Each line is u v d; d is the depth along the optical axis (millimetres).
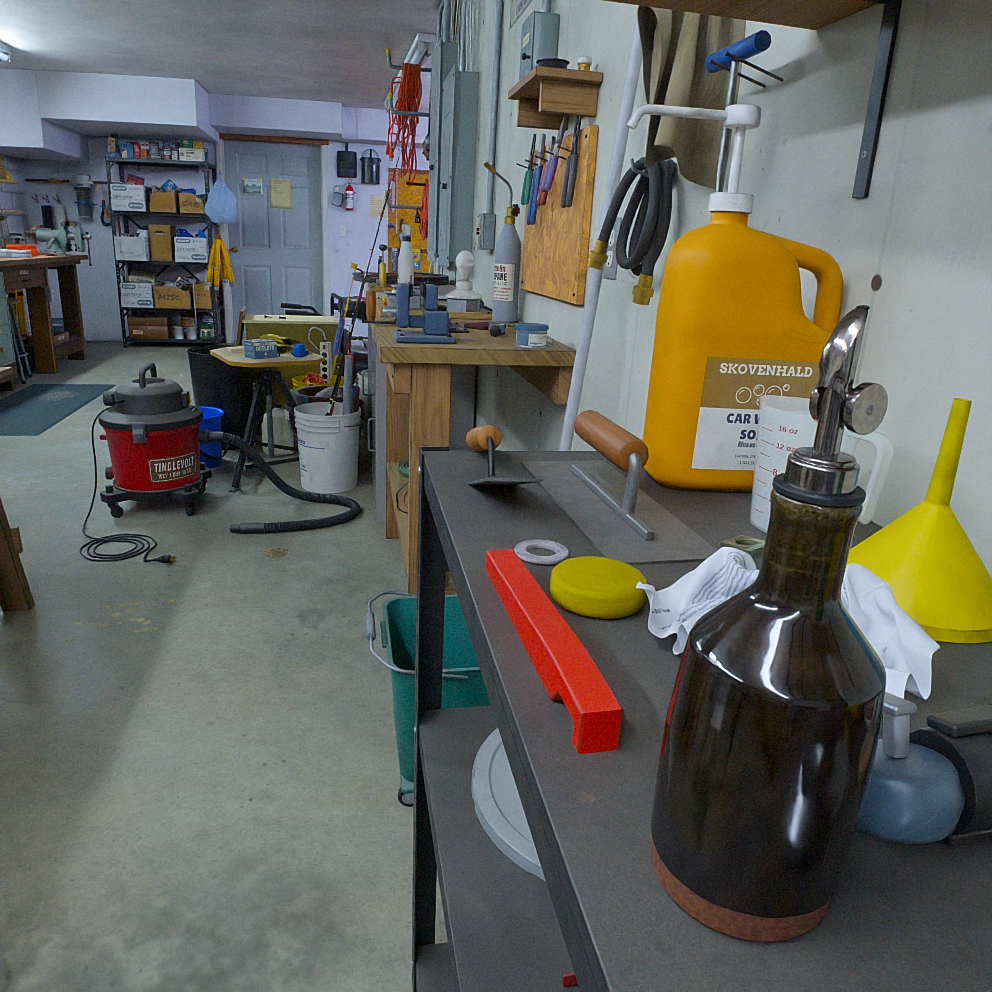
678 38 971
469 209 2962
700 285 688
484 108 2697
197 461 3043
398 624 1635
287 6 3936
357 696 1872
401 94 3892
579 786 333
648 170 1096
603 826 310
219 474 3528
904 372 667
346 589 2441
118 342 7471
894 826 278
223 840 1396
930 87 624
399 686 1371
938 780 278
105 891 1267
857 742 231
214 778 1557
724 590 502
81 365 6135
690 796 253
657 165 1093
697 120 990
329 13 4037
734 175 697
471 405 2936
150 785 1525
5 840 1357
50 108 5798
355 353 4818
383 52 4851
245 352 3235
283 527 2863
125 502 3104
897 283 672
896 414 678
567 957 638
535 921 672
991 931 265
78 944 1165
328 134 6922
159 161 6688
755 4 710
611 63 1393
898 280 671
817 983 244
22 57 5265
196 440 3007
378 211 7611
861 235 719
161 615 2209
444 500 696
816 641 231
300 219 7587
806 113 800
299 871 1338
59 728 1680
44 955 1141
